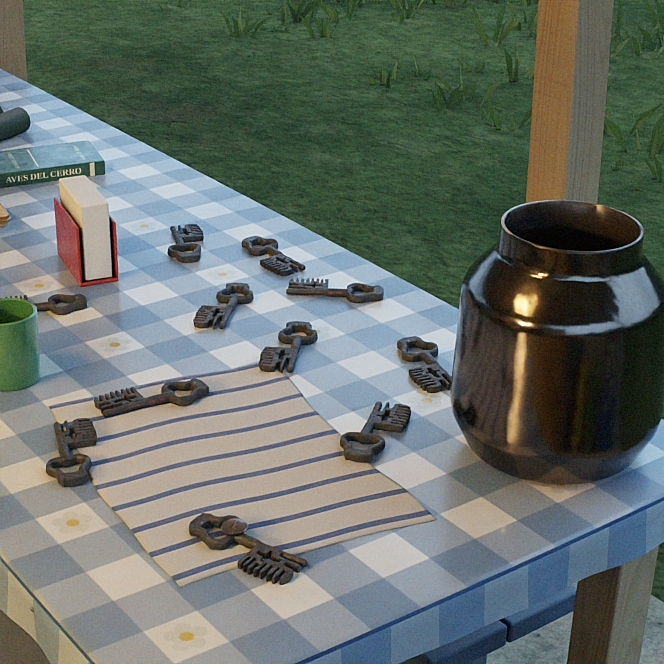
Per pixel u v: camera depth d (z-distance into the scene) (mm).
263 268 2154
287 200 4634
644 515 1570
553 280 1507
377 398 1786
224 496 1576
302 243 2244
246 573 1446
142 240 2253
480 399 1576
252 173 4870
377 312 2015
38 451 1661
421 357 1874
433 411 1756
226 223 2320
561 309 1496
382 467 1636
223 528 1492
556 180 2310
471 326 1568
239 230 2292
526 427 1547
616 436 1549
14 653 1803
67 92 5776
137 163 2590
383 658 1388
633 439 1565
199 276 2125
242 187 4743
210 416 1740
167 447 1671
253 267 2157
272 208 4567
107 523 1526
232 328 1965
